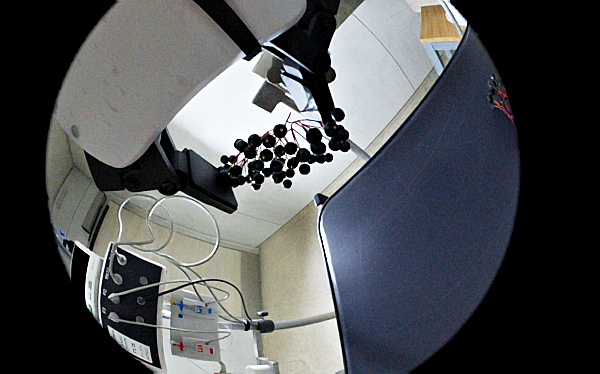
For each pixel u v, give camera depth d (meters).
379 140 1.161
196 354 0.185
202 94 0.840
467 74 0.068
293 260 1.491
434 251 0.078
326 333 0.785
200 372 0.504
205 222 1.655
